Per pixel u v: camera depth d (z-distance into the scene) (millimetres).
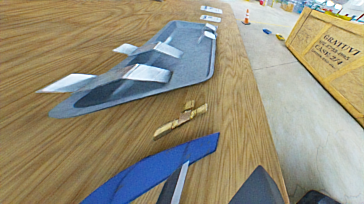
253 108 193
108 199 113
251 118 179
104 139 141
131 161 132
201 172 132
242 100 198
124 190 114
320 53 1388
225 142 150
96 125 148
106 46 225
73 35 232
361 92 1061
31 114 153
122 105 162
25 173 129
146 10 357
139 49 202
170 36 282
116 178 119
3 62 187
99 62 201
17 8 254
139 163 122
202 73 219
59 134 143
